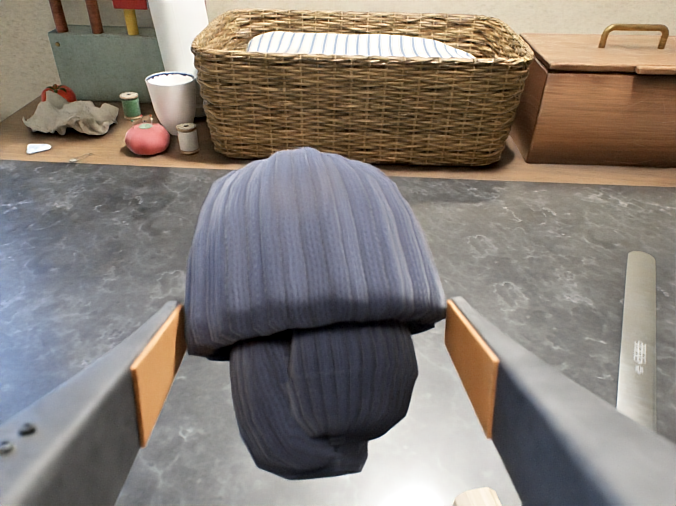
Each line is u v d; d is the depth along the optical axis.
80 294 0.494
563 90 0.803
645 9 1.005
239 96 0.787
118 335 0.450
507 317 0.477
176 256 0.545
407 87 0.767
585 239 0.584
